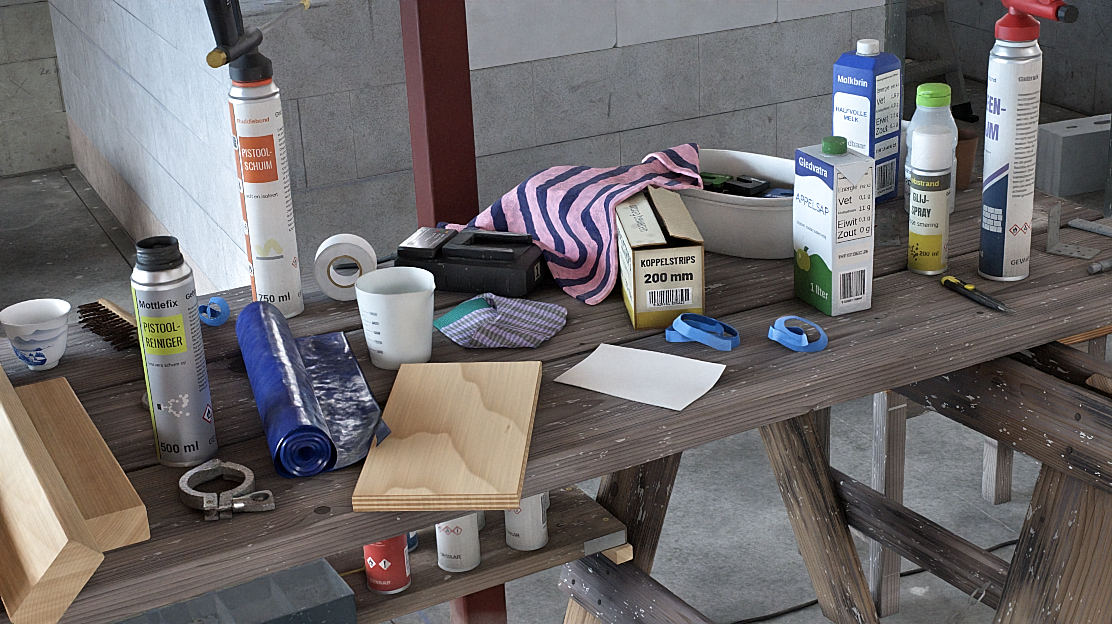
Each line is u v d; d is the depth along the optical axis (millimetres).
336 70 3581
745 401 1844
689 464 3659
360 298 1942
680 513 3456
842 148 2014
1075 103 6120
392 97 3657
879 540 2748
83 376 1993
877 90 2378
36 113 5951
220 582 1593
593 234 2213
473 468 1682
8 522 1544
